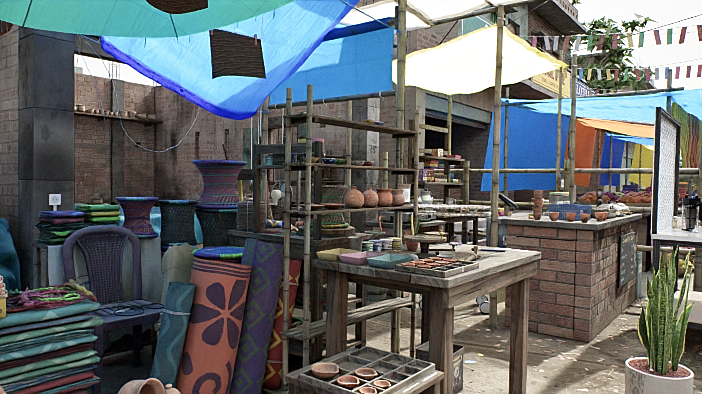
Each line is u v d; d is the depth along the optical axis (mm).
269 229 3377
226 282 2347
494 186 3972
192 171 9714
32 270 3857
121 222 4403
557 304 3745
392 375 1755
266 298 2575
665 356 2305
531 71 5325
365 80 3411
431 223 5266
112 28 2361
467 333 3802
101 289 2817
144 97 10320
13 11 2125
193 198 8542
